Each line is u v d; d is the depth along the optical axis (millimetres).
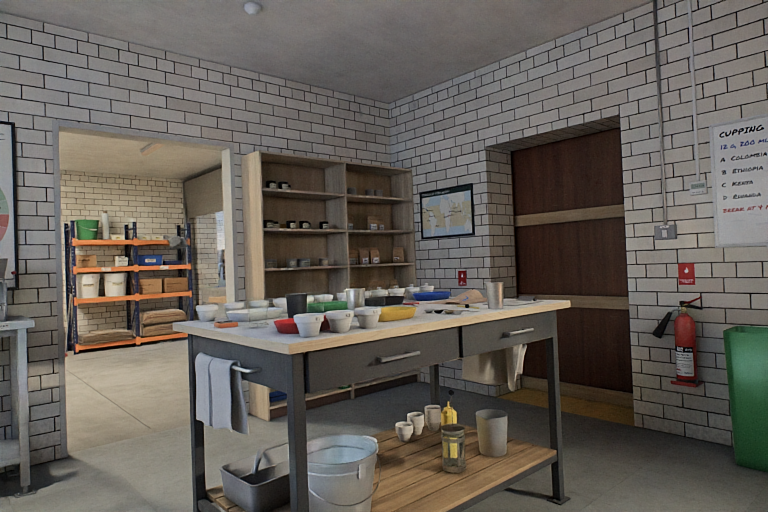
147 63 3581
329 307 2245
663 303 3198
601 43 3465
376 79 4388
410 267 4859
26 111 3106
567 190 4108
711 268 2997
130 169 7819
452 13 3266
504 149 4347
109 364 6350
